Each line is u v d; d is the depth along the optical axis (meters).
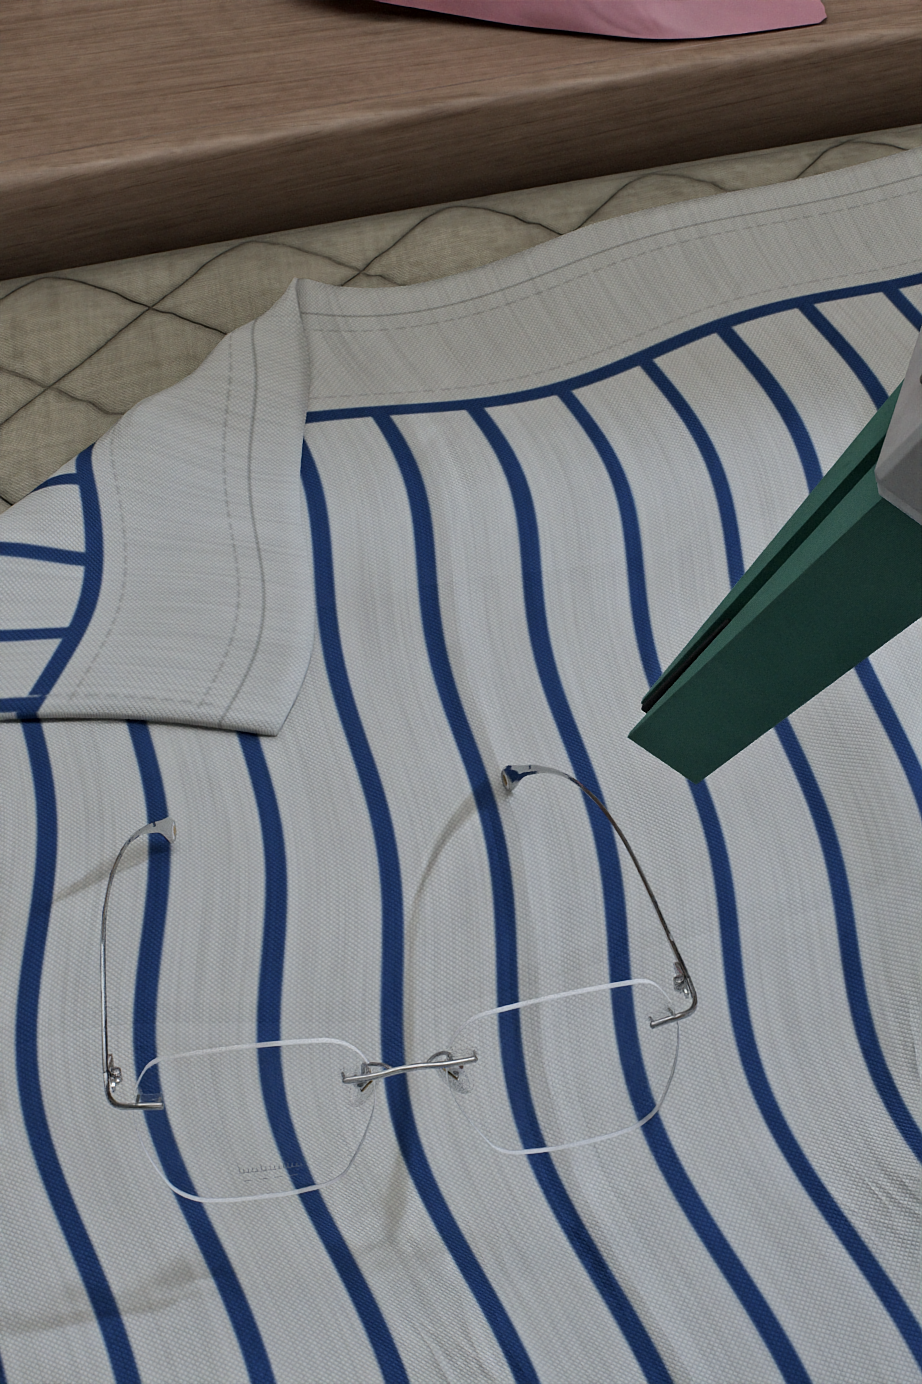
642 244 1.011
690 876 0.808
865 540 0.563
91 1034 0.773
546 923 0.797
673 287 0.995
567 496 0.920
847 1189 0.733
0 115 1.111
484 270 1.003
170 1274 0.720
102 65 1.134
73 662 0.868
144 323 1.002
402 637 0.877
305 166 1.047
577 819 0.824
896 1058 0.759
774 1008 0.774
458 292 0.994
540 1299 0.712
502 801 0.829
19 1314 0.712
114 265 1.034
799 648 0.592
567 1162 0.741
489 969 0.786
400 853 0.816
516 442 0.940
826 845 0.813
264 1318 0.710
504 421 0.947
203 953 0.792
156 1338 0.707
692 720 0.619
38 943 0.796
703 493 0.920
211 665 0.866
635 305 0.988
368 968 0.787
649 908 0.800
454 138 1.055
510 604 0.886
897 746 0.830
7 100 1.118
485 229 1.032
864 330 0.976
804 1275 0.715
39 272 1.048
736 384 0.958
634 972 0.784
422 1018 0.775
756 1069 0.760
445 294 0.994
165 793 0.835
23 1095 0.760
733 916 0.797
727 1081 0.758
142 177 1.033
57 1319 0.711
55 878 0.813
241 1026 0.774
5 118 1.110
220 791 0.835
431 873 0.811
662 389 0.957
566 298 0.991
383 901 0.804
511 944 0.792
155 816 0.828
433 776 0.835
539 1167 0.740
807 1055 0.763
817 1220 0.727
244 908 0.803
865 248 1.008
